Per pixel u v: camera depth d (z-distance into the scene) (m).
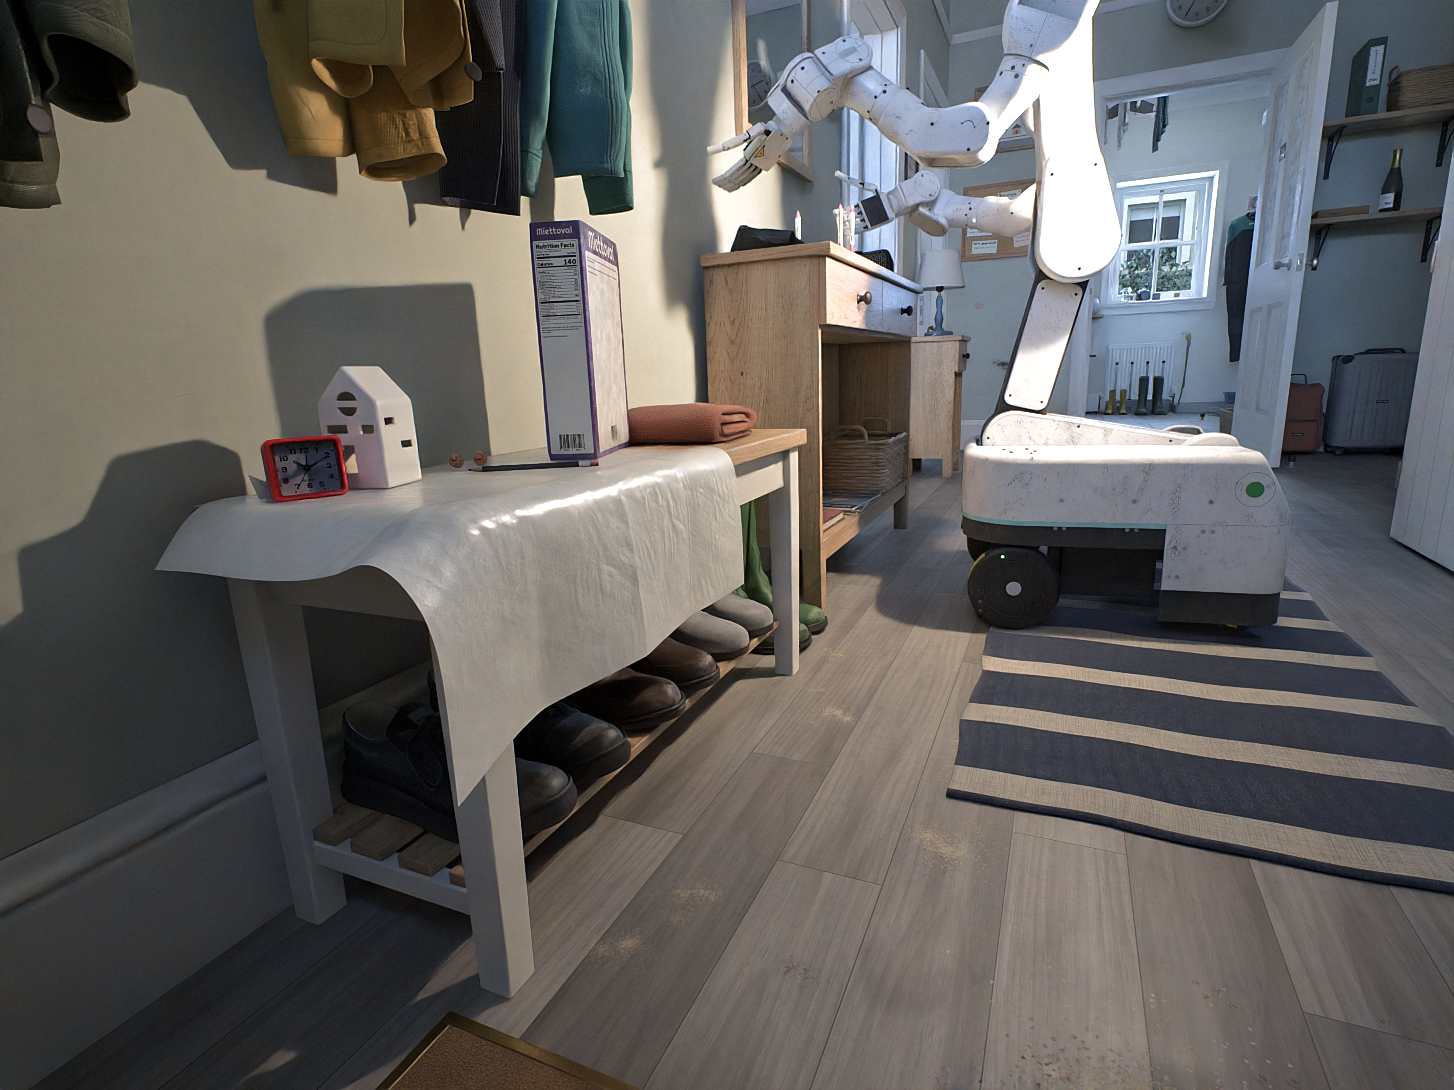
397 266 0.948
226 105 0.748
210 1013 0.699
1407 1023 0.640
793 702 1.305
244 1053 0.655
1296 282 3.476
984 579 1.590
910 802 0.992
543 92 1.033
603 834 0.949
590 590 0.723
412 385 0.980
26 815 0.633
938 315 3.749
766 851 0.903
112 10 0.514
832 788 1.033
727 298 1.668
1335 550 2.152
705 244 1.730
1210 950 0.727
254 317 0.786
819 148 2.438
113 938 0.681
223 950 0.774
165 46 0.695
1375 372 3.887
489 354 1.107
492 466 0.874
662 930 0.781
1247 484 1.395
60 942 0.644
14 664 0.620
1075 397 4.697
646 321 1.510
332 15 0.706
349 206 0.880
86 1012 0.665
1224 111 7.138
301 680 0.769
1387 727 1.129
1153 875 0.835
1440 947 0.720
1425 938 0.731
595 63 1.059
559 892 0.845
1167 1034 0.639
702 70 1.667
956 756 1.096
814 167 2.403
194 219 0.727
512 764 0.681
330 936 0.791
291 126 0.761
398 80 0.810
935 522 2.747
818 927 0.777
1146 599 1.770
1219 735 1.125
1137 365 7.798
